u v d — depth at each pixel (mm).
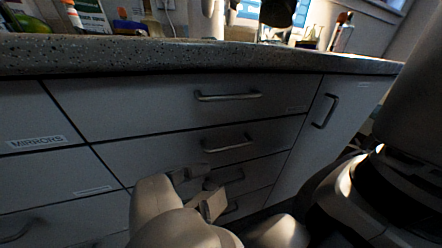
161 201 95
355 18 811
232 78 202
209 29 295
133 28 185
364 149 1111
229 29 612
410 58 74
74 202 228
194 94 196
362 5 761
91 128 169
